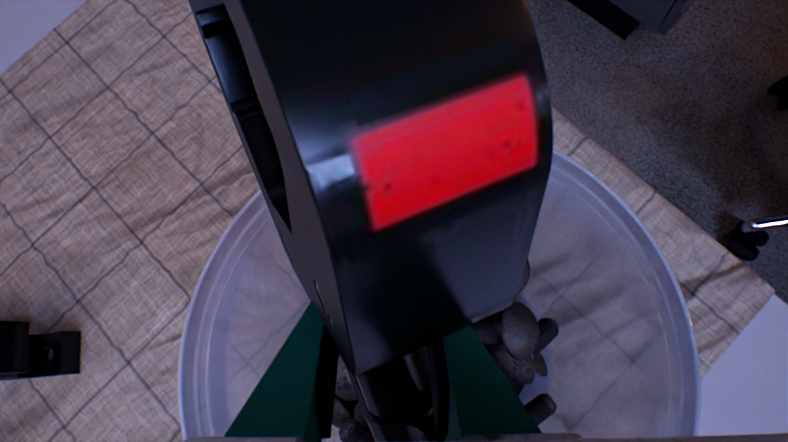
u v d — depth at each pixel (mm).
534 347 322
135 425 393
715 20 1354
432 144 63
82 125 458
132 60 471
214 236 425
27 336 342
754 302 378
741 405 367
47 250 433
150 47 472
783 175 1244
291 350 109
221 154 442
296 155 59
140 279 421
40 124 462
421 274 76
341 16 58
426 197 65
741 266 387
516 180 70
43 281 426
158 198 436
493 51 63
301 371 103
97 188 443
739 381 371
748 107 1291
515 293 95
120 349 408
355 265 68
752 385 369
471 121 64
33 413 401
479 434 86
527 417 92
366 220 64
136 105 459
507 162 68
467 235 74
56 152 454
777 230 1215
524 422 91
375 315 79
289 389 98
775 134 1270
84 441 393
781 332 376
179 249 424
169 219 431
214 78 460
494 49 63
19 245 435
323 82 58
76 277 425
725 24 1349
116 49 475
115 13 484
